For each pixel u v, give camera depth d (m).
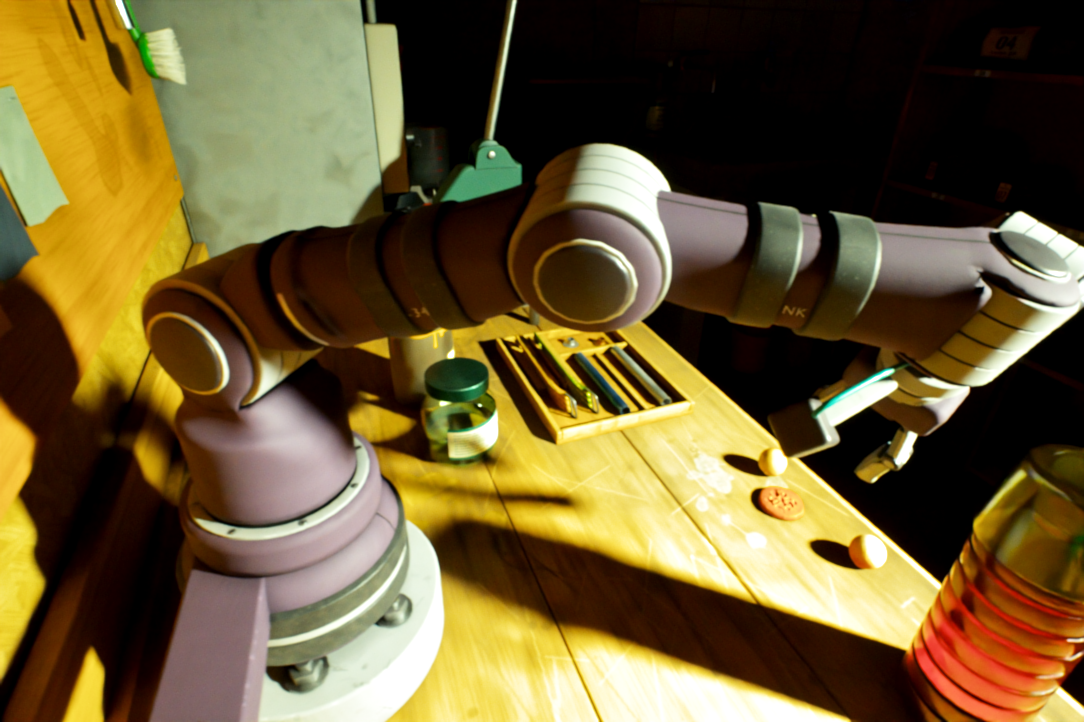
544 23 1.994
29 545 0.358
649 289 0.207
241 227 0.944
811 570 0.487
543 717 0.379
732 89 2.178
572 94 2.051
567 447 0.620
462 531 0.514
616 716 0.381
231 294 0.258
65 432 0.424
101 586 0.394
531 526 0.522
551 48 2.041
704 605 0.456
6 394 0.324
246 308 0.258
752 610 0.453
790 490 0.562
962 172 1.877
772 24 2.298
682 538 0.515
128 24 0.511
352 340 0.264
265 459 0.293
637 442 0.630
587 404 0.671
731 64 2.313
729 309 0.220
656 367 0.736
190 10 0.796
